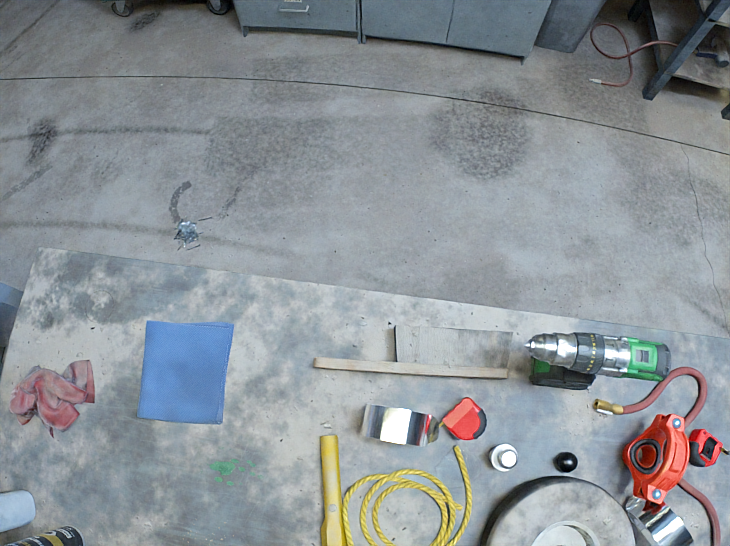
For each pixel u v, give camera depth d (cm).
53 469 75.2
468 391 78.5
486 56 209.1
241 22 203.4
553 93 202.6
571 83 204.5
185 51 214.2
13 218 190.2
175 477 75.0
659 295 174.3
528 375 79.0
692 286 175.0
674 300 173.5
